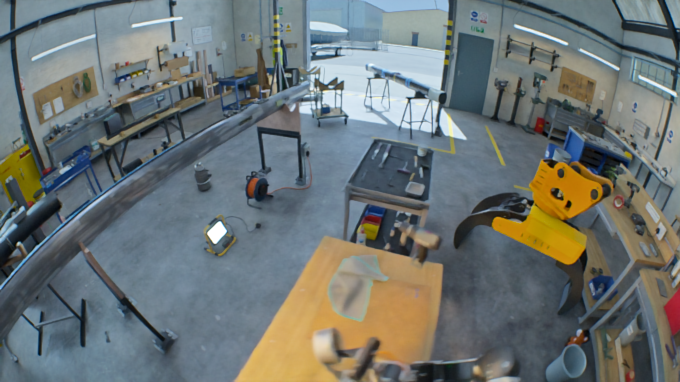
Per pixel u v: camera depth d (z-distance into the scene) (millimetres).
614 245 2044
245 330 1671
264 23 7065
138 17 4209
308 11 6555
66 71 2992
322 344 627
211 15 6380
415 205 1566
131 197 1331
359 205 2959
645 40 2009
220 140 2067
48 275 749
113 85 4277
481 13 4856
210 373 1341
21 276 565
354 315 918
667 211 1854
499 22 4777
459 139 4664
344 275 1077
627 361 694
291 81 7339
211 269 2134
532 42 4602
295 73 7307
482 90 5903
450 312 1780
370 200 1711
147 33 4650
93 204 1084
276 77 5949
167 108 3253
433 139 4598
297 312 933
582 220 2555
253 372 711
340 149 4156
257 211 2849
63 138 3005
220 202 2971
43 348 934
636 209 1301
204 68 6903
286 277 2116
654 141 2387
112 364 1168
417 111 6026
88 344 1220
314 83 4960
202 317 1717
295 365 747
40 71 2368
